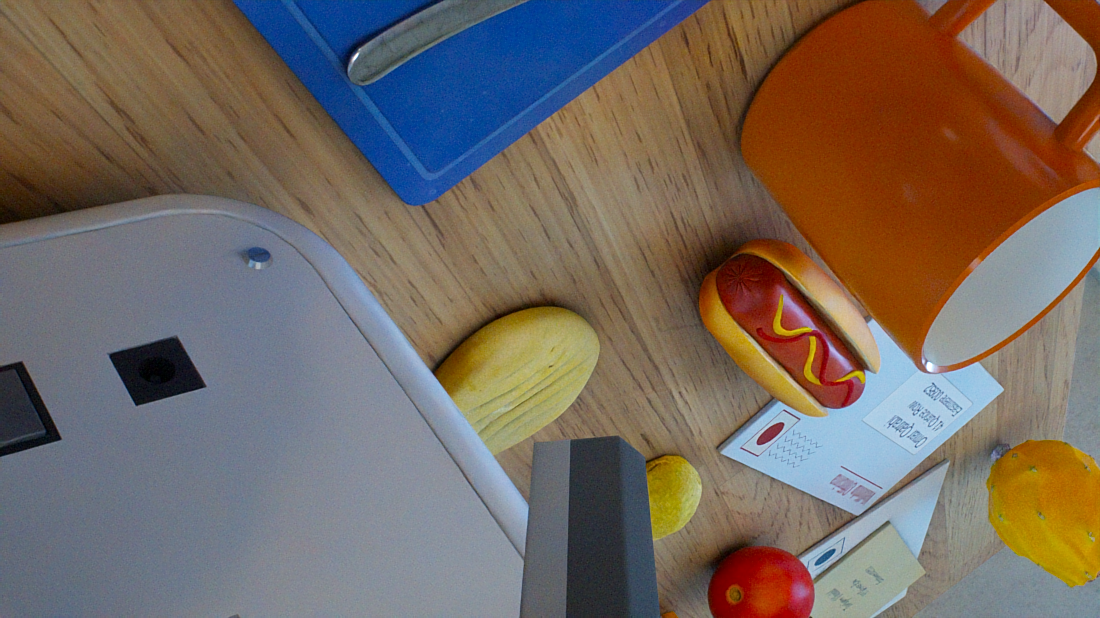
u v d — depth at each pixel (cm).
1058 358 88.2
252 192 37.0
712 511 72.6
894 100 44.3
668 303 54.3
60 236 31.0
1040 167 42.8
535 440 56.0
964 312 49.2
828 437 73.6
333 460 29.3
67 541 26.1
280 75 34.7
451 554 28.7
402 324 45.2
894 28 45.8
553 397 51.2
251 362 30.3
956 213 42.5
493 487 30.3
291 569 27.3
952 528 102.8
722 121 47.5
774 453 70.8
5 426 27.1
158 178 34.7
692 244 52.1
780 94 46.1
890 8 46.5
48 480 26.8
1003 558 156.9
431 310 45.5
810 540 85.4
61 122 31.7
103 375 28.8
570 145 43.6
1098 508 89.1
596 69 40.6
